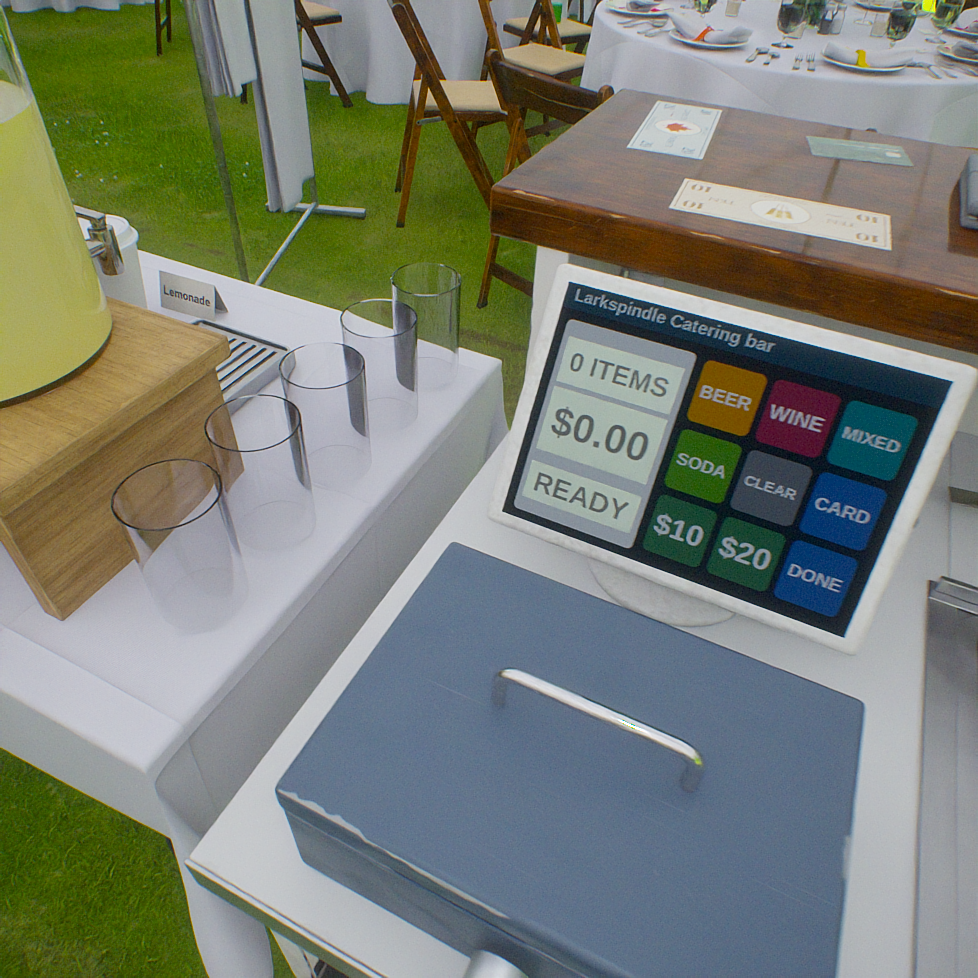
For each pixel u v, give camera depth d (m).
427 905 0.336
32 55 4.636
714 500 0.458
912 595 0.550
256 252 2.781
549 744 0.355
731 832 0.328
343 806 0.328
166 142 3.586
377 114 4.078
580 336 0.474
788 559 0.447
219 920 0.627
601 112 0.706
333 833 0.331
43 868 1.171
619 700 0.374
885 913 0.387
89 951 1.090
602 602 0.420
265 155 2.494
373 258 2.764
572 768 0.346
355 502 0.735
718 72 2.203
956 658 0.505
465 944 0.348
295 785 0.334
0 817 1.225
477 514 0.592
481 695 0.373
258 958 0.658
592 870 0.313
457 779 0.340
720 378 0.447
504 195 0.556
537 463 0.494
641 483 0.472
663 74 2.324
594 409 0.476
